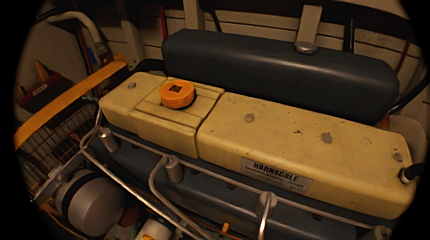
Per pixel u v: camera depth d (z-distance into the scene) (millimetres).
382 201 210
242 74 415
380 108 331
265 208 206
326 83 350
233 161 286
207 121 309
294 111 321
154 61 498
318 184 239
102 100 362
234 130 291
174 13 661
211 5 567
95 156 417
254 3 535
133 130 368
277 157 254
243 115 317
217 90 376
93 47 902
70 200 329
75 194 336
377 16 420
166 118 319
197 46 429
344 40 497
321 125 294
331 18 476
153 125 317
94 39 762
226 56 408
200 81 486
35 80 833
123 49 885
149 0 663
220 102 346
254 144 270
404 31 405
